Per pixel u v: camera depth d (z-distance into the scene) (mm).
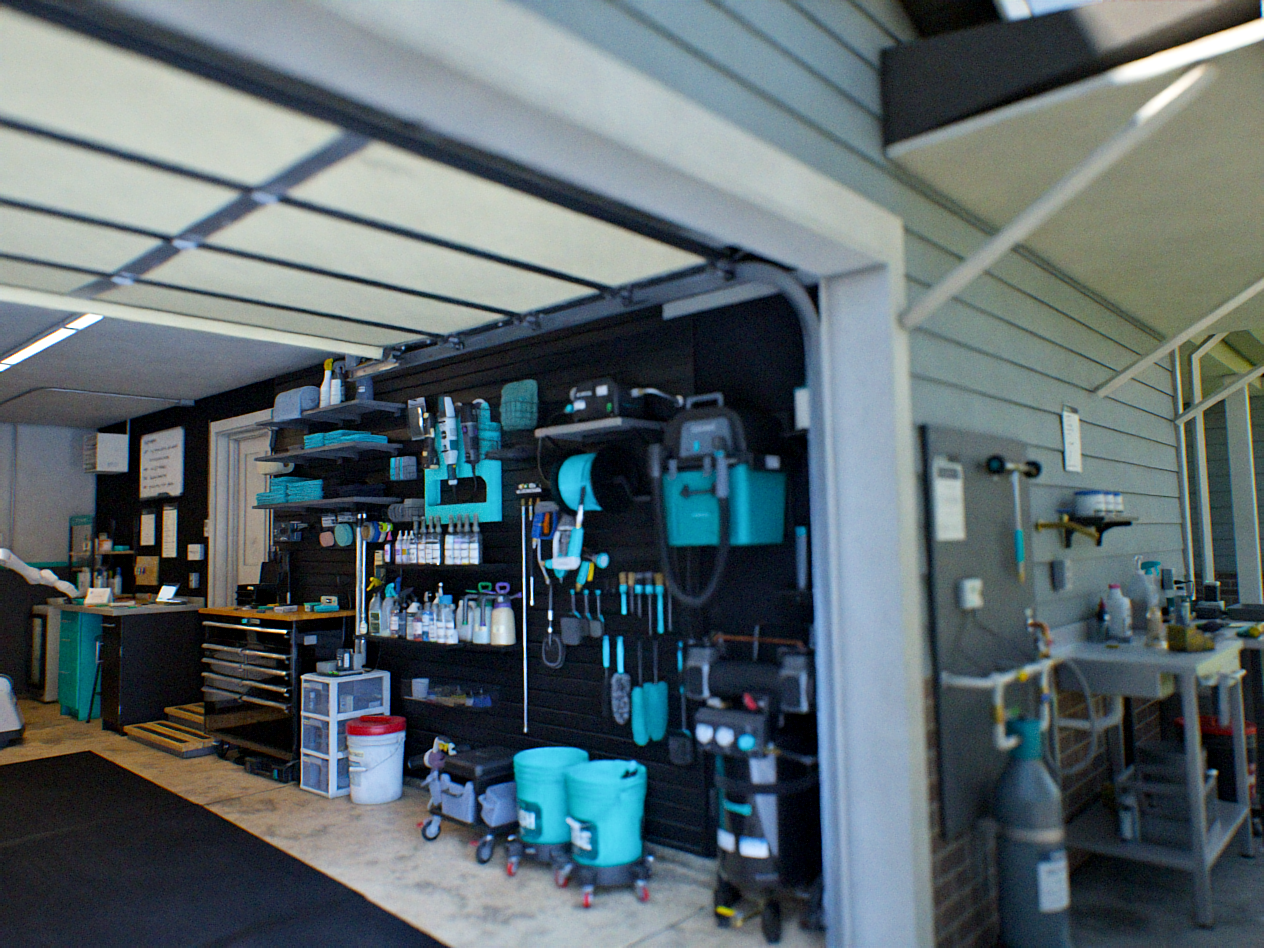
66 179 2288
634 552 3911
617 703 3832
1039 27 2406
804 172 2308
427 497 4836
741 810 3000
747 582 3529
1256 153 2719
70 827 4310
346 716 4817
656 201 2109
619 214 2663
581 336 4194
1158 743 3763
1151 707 4542
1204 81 2170
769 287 3039
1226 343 6888
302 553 5871
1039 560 3464
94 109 1929
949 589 2781
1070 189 2362
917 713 2580
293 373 6058
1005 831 2737
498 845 3938
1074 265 3829
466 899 3348
